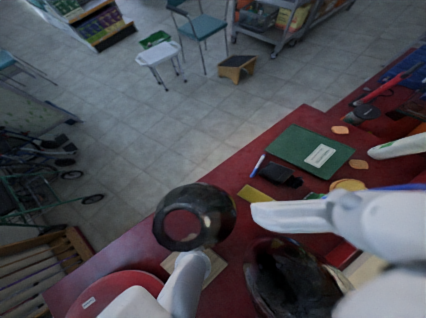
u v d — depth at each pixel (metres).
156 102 1.836
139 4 2.643
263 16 1.543
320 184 0.516
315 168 0.516
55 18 2.215
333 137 0.565
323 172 0.509
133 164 1.588
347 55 1.712
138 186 1.497
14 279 1.016
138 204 1.436
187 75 1.922
